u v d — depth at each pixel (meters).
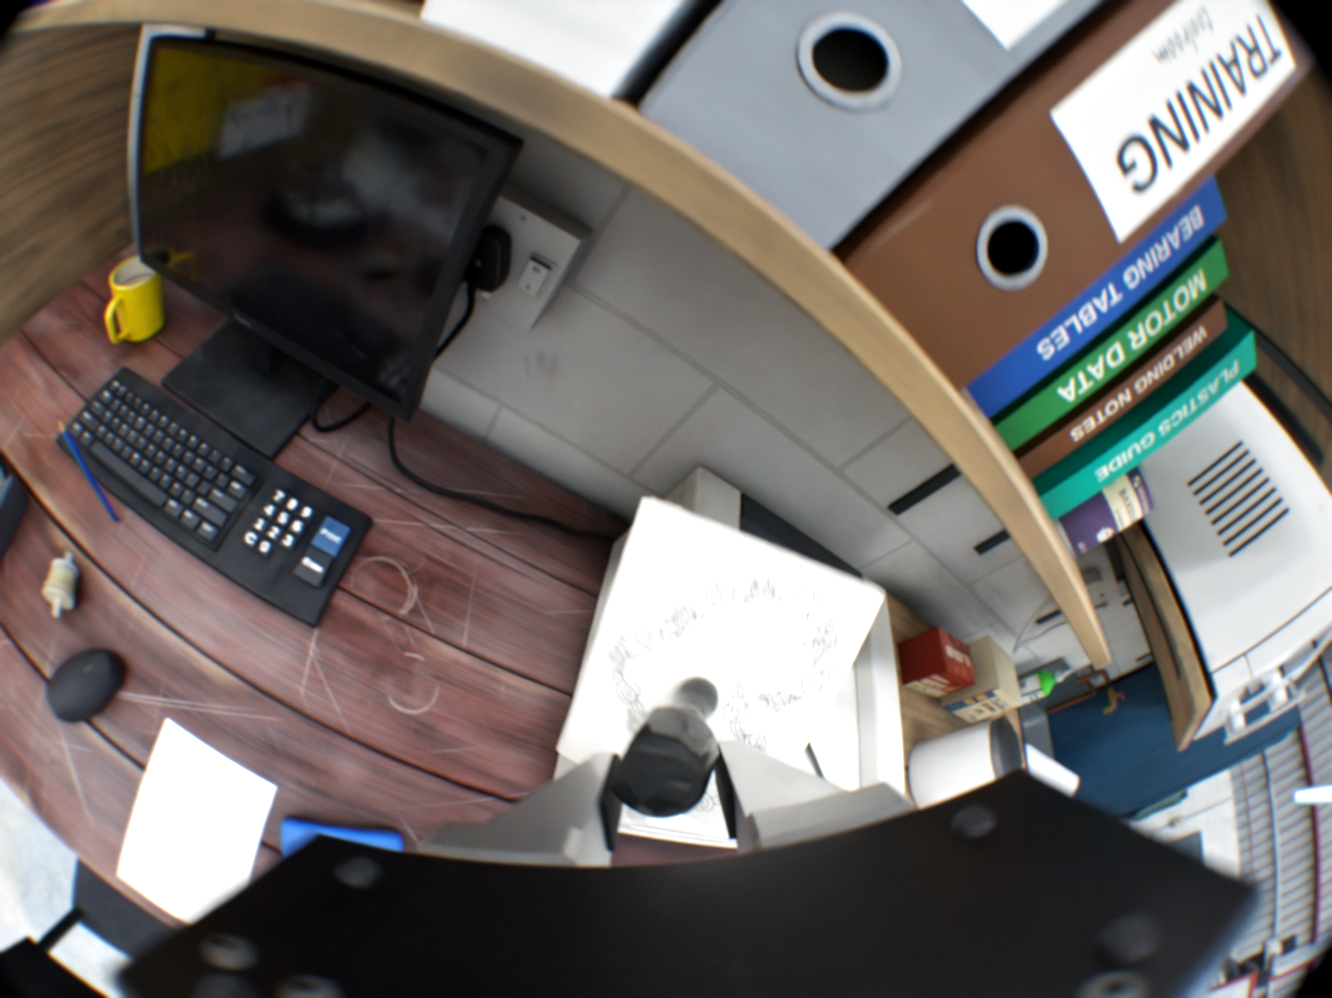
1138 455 0.213
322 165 0.225
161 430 0.306
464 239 0.278
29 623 0.135
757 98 0.093
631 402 0.536
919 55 0.070
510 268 0.381
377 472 0.480
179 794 0.196
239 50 0.126
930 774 0.470
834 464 0.553
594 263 0.412
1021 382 0.209
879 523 0.617
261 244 0.273
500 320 0.473
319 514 0.402
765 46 0.080
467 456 0.568
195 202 0.226
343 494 0.442
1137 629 0.720
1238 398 0.226
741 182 0.114
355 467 0.467
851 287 0.125
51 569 0.173
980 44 0.059
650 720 0.105
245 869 0.201
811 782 0.084
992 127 0.080
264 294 0.315
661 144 0.102
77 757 0.131
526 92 0.092
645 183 0.112
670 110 0.100
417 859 0.053
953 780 0.440
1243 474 0.215
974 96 0.073
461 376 0.540
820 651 0.134
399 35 0.073
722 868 0.051
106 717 0.174
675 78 0.092
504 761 0.405
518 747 0.421
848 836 0.052
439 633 0.437
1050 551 0.192
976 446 0.158
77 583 0.195
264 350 0.395
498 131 0.224
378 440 0.500
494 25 0.077
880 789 0.068
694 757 0.095
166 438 0.308
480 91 0.091
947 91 0.075
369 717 0.352
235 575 0.318
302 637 0.347
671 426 0.554
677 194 0.113
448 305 0.333
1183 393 0.164
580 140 0.103
